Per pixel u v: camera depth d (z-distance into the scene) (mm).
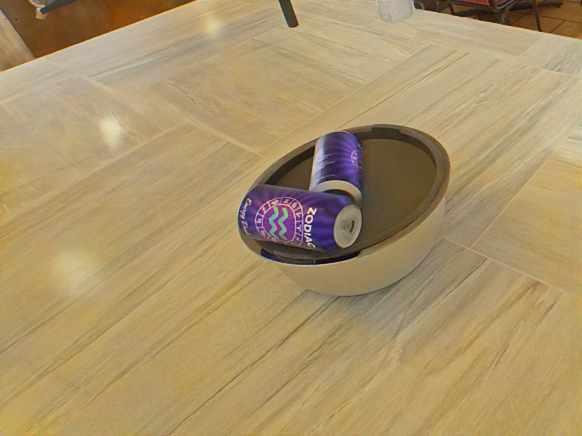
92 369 585
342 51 1243
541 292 628
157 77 1197
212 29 1422
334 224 508
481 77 1087
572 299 617
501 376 544
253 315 630
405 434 502
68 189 867
